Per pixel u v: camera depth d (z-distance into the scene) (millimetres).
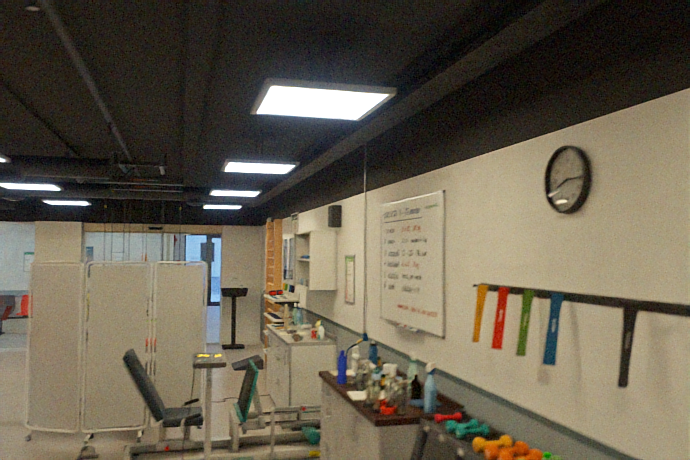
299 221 8313
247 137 5417
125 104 4252
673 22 2037
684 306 1961
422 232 4049
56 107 4367
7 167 5866
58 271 5879
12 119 4785
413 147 4268
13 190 8056
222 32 2844
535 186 2793
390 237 4663
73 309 5819
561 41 2627
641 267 2150
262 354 10873
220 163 7015
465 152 3485
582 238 2463
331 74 3490
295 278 6974
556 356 2619
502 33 2439
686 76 1979
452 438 2929
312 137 5391
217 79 3613
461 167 3531
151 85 3760
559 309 2544
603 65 2363
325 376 4463
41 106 4343
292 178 7208
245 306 12061
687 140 1969
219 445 5423
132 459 5366
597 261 2373
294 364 6131
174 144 5805
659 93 2087
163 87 3802
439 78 3063
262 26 2763
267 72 3463
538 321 2752
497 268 3112
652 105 2116
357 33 2840
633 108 2203
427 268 3957
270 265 10185
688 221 1959
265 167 5316
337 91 2786
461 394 3483
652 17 2127
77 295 5814
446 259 3707
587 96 2451
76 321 5805
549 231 2682
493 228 3159
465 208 3472
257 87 3778
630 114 2217
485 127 3262
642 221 2149
